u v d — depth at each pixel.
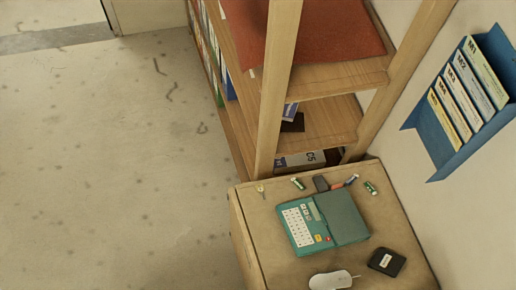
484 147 1.063
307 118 1.634
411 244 1.504
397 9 1.259
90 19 2.819
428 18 1.038
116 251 2.264
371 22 1.333
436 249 1.418
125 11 2.608
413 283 1.455
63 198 2.364
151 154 2.474
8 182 2.391
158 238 2.294
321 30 1.305
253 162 1.962
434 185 1.325
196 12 2.272
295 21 0.951
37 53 2.711
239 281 2.221
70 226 2.307
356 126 1.626
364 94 1.615
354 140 1.609
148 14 2.666
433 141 1.215
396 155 1.505
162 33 2.791
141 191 2.390
